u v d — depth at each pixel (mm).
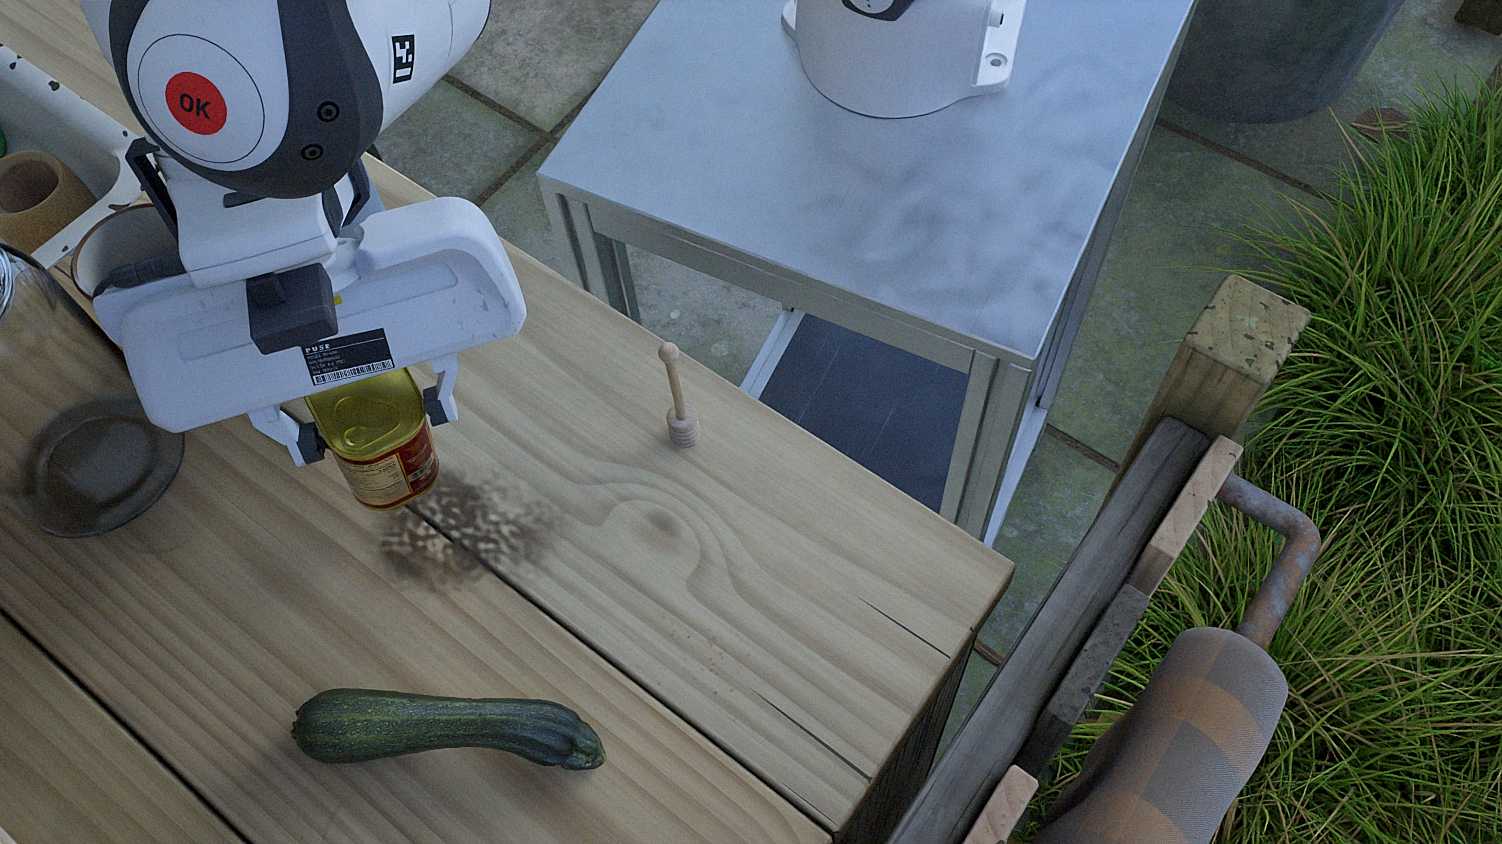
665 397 832
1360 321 1689
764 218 896
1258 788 1449
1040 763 699
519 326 676
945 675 733
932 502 1458
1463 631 1442
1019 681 671
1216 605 1544
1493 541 1607
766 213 898
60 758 730
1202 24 1921
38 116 1038
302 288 585
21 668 760
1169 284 1894
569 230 984
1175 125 2058
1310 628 1593
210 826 705
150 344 632
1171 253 1923
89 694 753
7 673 758
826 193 904
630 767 707
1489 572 1590
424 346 667
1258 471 1727
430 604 765
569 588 765
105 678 753
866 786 696
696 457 807
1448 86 2064
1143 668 1572
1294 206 1882
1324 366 1726
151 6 446
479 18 568
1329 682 1443
